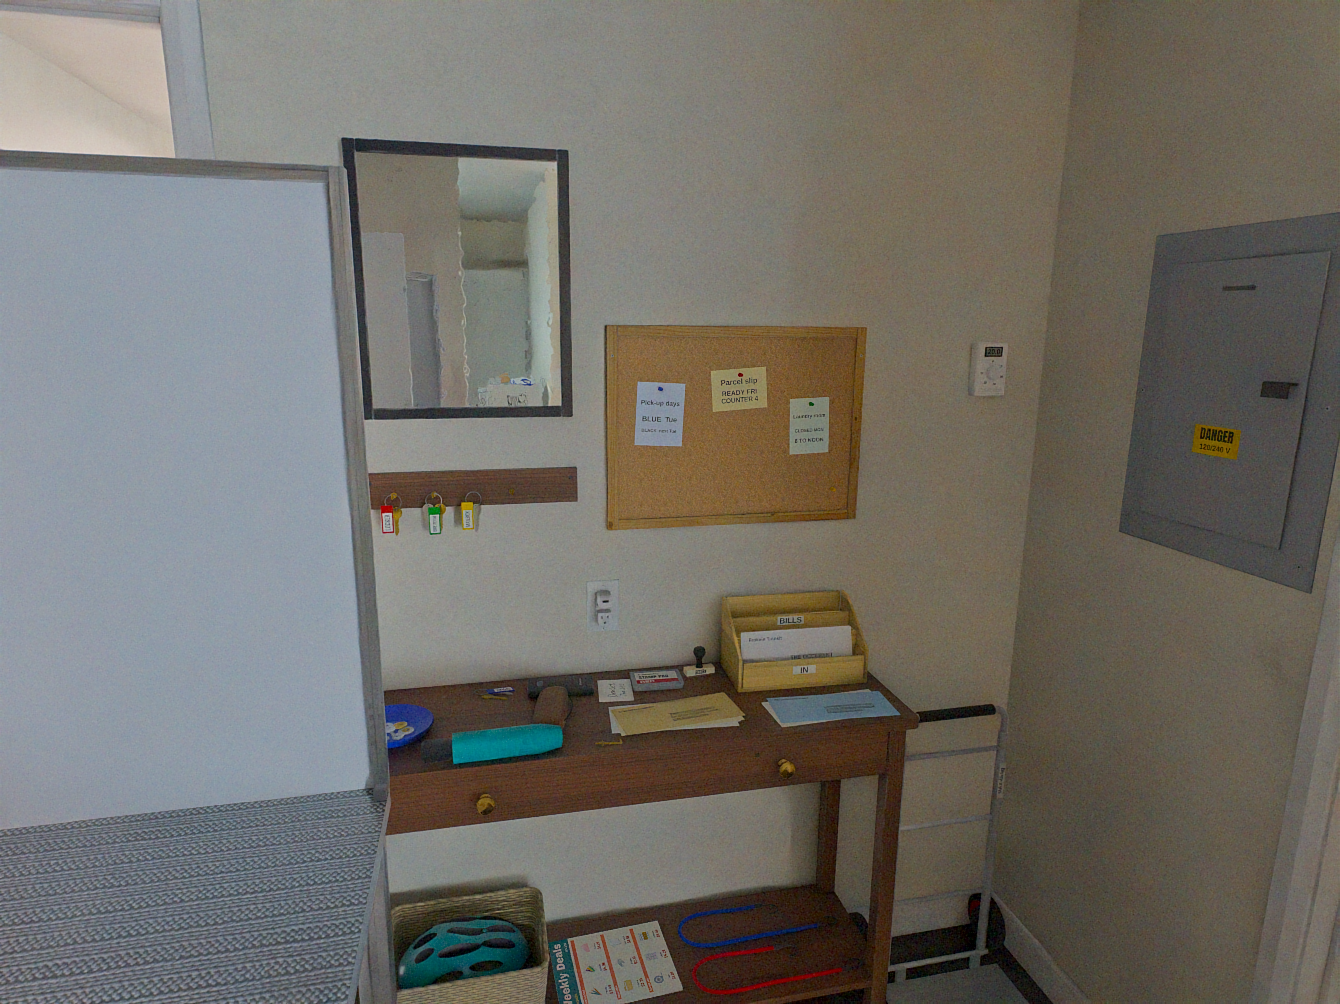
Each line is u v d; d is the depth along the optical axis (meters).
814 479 1.764
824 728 1.515
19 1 1.306
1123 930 1.670
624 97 1.528
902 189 1.686
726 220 1.618
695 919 1.855
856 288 1.708
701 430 1.684
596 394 1.632
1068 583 1.789
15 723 1.120
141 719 1.156
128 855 1.091
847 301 1.709
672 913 1.874
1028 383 1.846
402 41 1.427
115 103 3.419
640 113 1.540
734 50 1.555
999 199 1.739
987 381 1.789
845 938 1.802
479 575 1.654
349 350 1.102
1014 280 1.786
